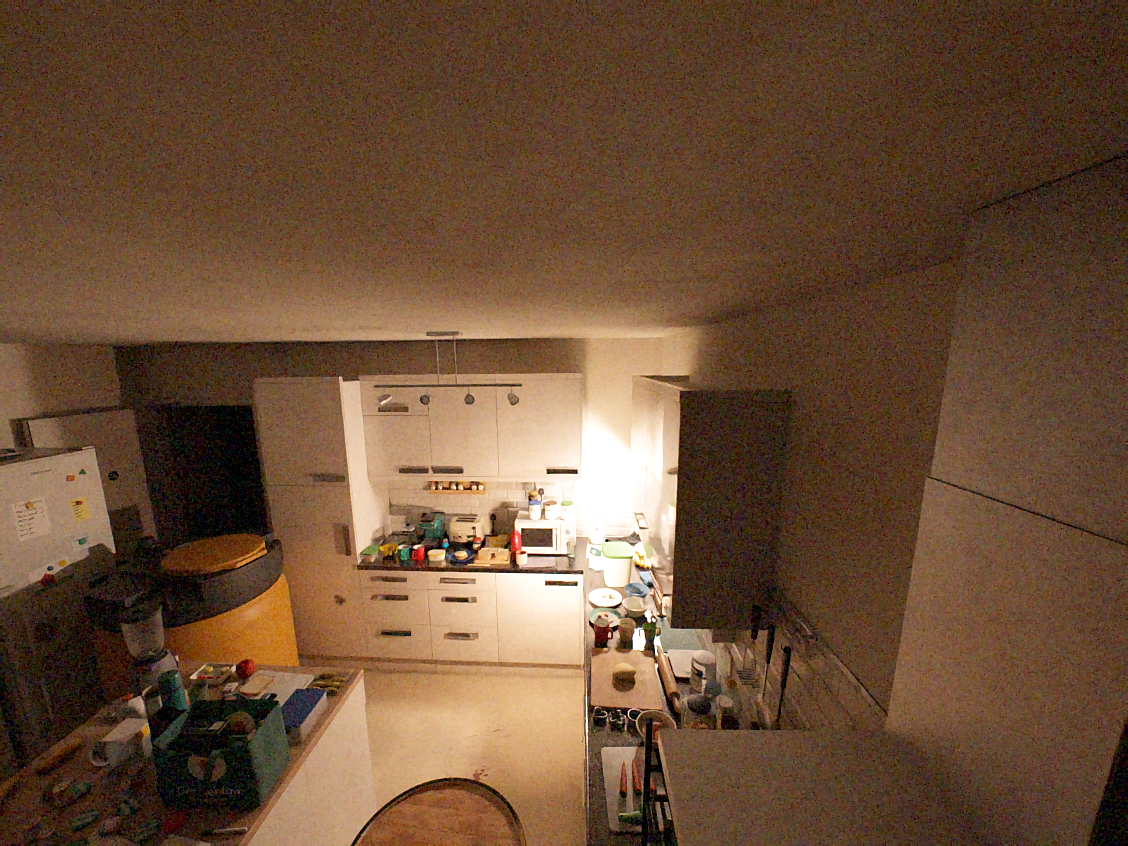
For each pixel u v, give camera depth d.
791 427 1.277
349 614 3.224
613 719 1.758
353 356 3.452
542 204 0.440
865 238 0.573
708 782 0.677
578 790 2.394
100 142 0.297
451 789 1.503
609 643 2.235
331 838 1.789
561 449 3.159
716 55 0.223
